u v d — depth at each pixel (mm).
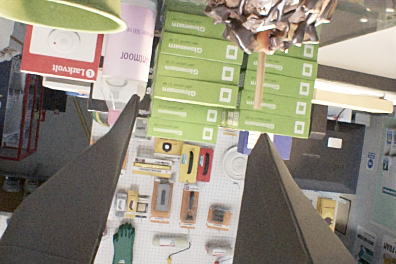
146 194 2929
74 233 92
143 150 2912
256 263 139
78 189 104
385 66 1400
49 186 101
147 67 639
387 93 1407
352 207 5126
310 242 118
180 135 829
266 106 779
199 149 2872
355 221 5012
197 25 707
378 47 1392
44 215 93
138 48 617
